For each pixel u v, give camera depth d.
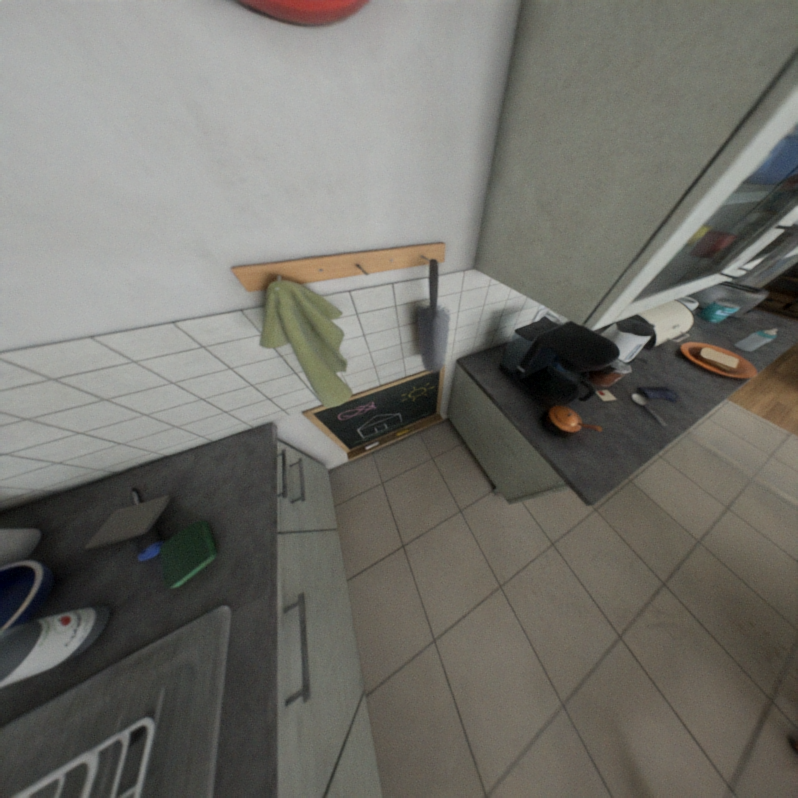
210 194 0.315
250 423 0.690
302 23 0.250
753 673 0.783
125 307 0.364
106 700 0.346
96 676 0.361
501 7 0.307
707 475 1.290
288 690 0.440
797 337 1.129
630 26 0.235
